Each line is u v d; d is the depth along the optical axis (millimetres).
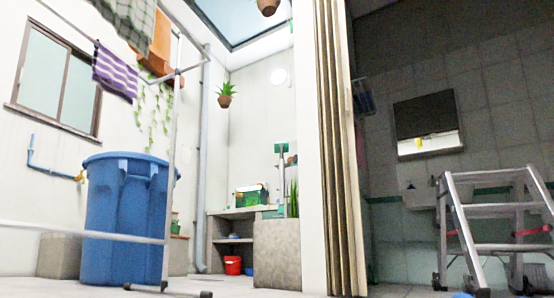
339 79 1556
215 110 4106
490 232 2416
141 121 2940
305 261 1494
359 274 1366
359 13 3408
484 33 2703
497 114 2532
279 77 3934
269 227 1792
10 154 1948
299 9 1813
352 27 3480
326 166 1576
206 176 3767
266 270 1750
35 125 2098
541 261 2215
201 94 3861
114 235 1017
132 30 945
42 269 1932
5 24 2003
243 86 4341
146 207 1580
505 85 2536
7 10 2023
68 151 2281
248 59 4244
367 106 2386
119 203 1536
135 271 1502
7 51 1997
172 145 1348
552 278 2166
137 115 2862
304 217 1541
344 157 1455
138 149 2870
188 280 2198
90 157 1630
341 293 1408
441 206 1957
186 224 3348
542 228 1586
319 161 1550
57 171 2173
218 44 3973
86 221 1612
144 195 1582
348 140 1514
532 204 1571
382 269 2826
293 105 3770
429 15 3010
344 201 1489
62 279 1800
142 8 954
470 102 2661
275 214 3121
